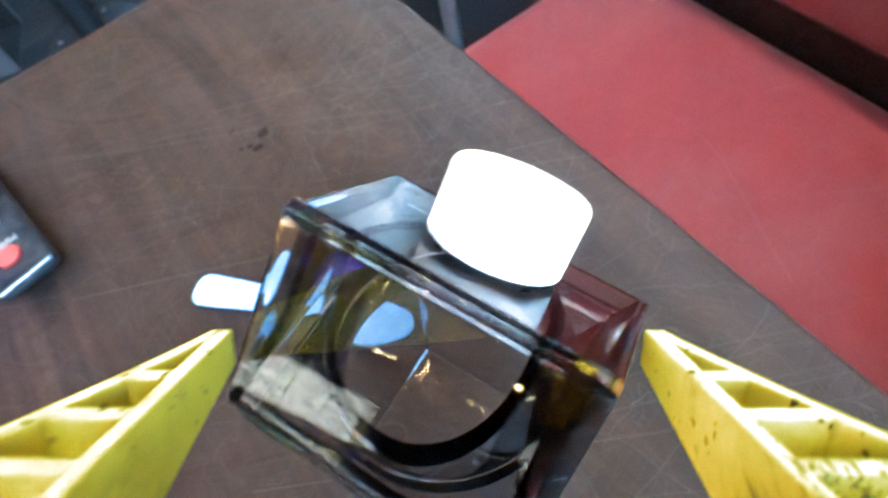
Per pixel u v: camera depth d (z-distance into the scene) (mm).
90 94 516
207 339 121
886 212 643
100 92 515
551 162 401
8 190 474
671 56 801
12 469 76
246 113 472
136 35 546
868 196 656
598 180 387
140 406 92
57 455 91
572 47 840
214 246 413
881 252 623
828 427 89
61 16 1915
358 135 441
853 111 714
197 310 389
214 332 125
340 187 420
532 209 113
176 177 451
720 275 342
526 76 827
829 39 740
